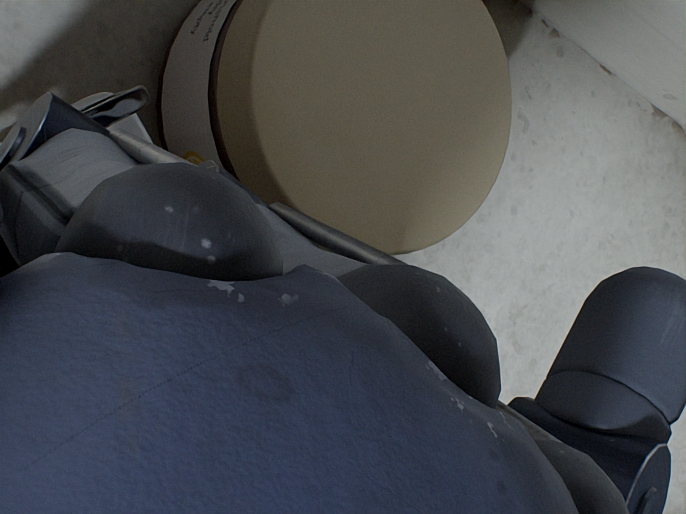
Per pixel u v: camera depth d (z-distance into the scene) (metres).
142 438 0.091
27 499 0.087
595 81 0.388
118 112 0.249
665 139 0.402
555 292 0.380
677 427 0.403
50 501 0.088
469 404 0.109
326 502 0.095
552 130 0.380
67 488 0.088
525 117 0.376
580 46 0.381
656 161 0.400
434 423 0.104
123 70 0.316
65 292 0.097
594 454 0.155
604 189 0.390
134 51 0.317
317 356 0.100
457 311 0.113
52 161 0.136
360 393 0.101
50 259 0.101
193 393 0.094
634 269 0.171
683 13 0.346
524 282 0.375
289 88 0.286
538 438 0.127
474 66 0.310
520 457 0.110
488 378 0.114
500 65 0.314
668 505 0.401
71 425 0.090
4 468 0.088
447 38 0.307
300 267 0.110
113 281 0.098
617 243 0.392
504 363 0.371
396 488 0.099
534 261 0.377
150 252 0.101
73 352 0.093
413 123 0.302
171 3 0.322
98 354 0.093
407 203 0.301
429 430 0.104
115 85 0.315
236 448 0.093
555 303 0.380
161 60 0.321
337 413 0.099
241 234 0.104
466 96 0.309
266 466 0.094
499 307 0.370
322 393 0.099
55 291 0.097
